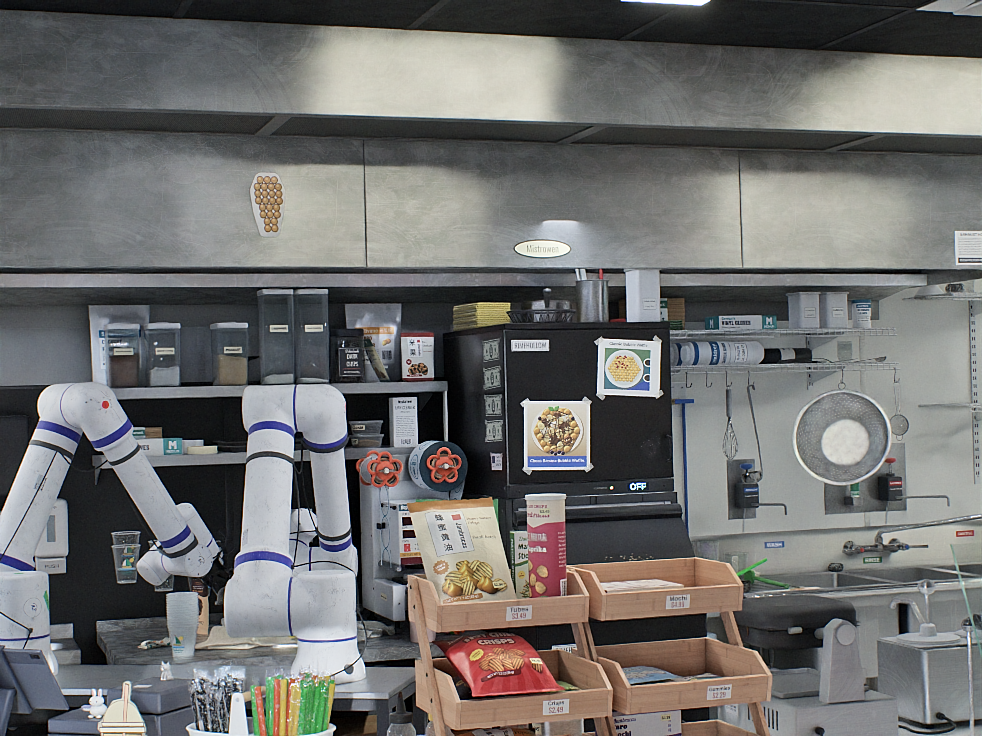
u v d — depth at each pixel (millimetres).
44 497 4769
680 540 5197
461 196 4808
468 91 4416
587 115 4525
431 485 5364
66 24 4083
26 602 4520
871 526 6488
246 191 4605
